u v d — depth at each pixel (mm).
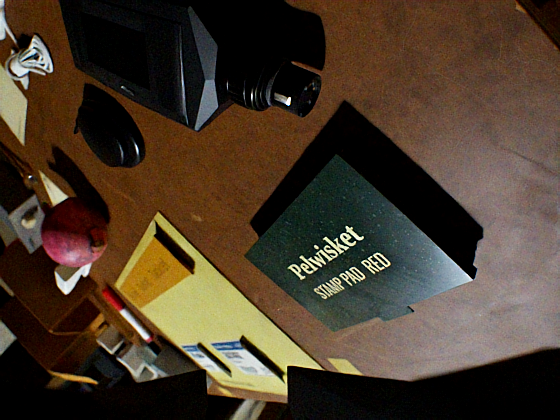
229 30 124
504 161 115
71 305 655
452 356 200
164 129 217
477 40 96
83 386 3436
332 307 208
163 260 357
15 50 270
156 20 120
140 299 532
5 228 2120
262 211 214
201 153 211
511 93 100
